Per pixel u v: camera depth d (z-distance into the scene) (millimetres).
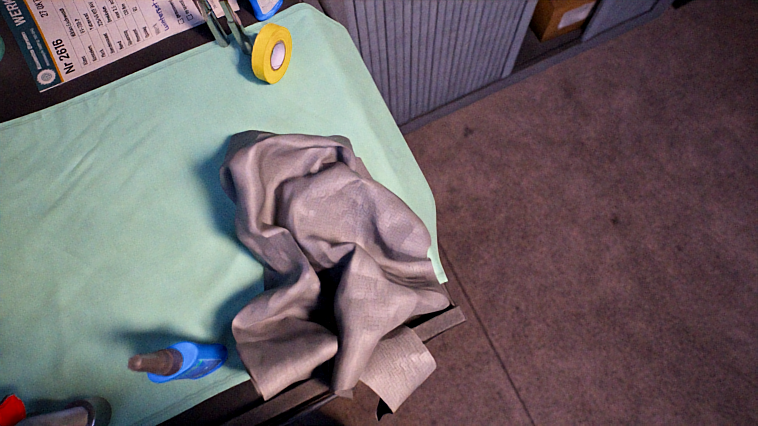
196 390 389
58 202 448
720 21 1595
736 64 1544
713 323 1311
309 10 503
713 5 1614
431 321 381
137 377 395
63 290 422
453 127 1537
